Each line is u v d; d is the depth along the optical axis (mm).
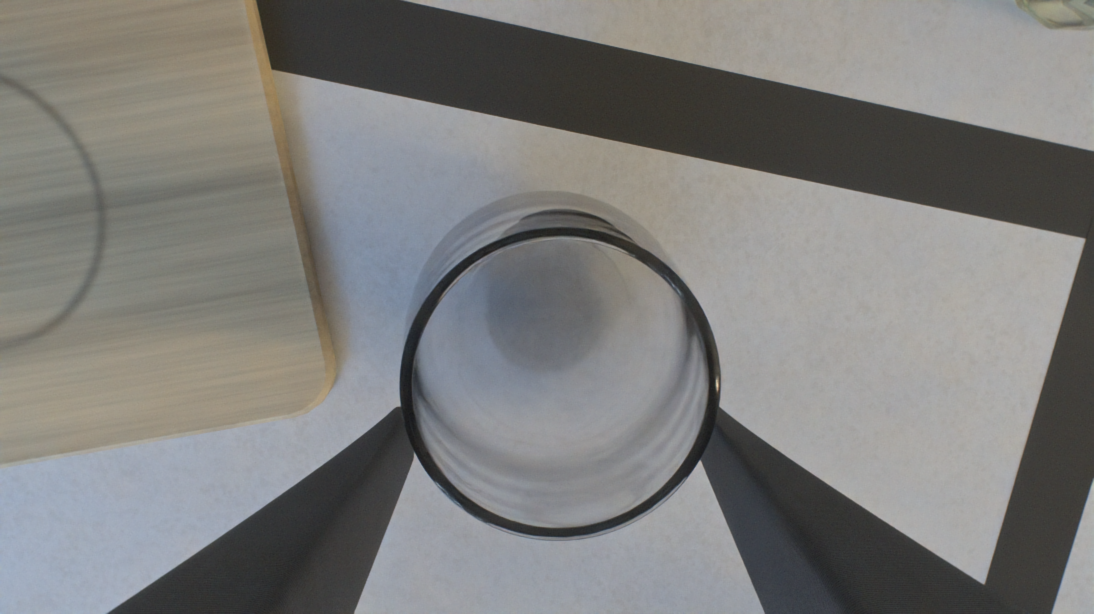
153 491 244
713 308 243
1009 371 252
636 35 229
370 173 231
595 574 257
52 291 225
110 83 216
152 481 244
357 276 236
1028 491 259
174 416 233
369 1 223
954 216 242
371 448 134
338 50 225
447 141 231
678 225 239
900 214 241
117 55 215
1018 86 237
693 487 253
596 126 232
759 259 242
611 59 229
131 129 218
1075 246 246
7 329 226
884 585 84
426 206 234
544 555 255
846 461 254
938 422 253
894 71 234
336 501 111
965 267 245
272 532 100
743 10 229
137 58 215
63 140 218
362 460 128
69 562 247
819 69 233
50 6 212
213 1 214
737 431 141
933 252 244
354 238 234
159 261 225
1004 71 236
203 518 247
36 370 228
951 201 241
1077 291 248
